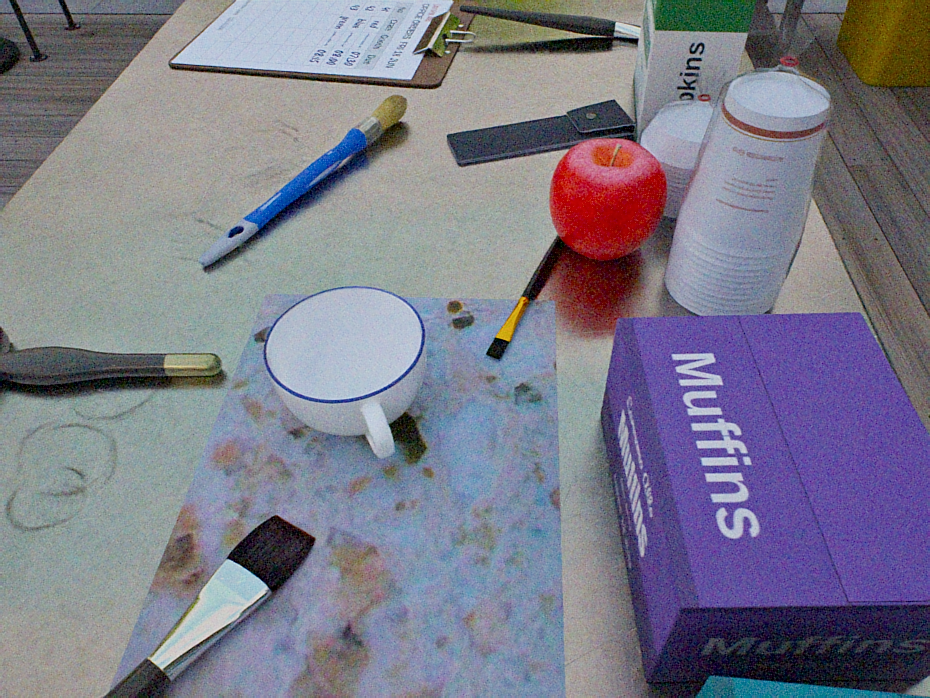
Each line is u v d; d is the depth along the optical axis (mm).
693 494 302
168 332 499
